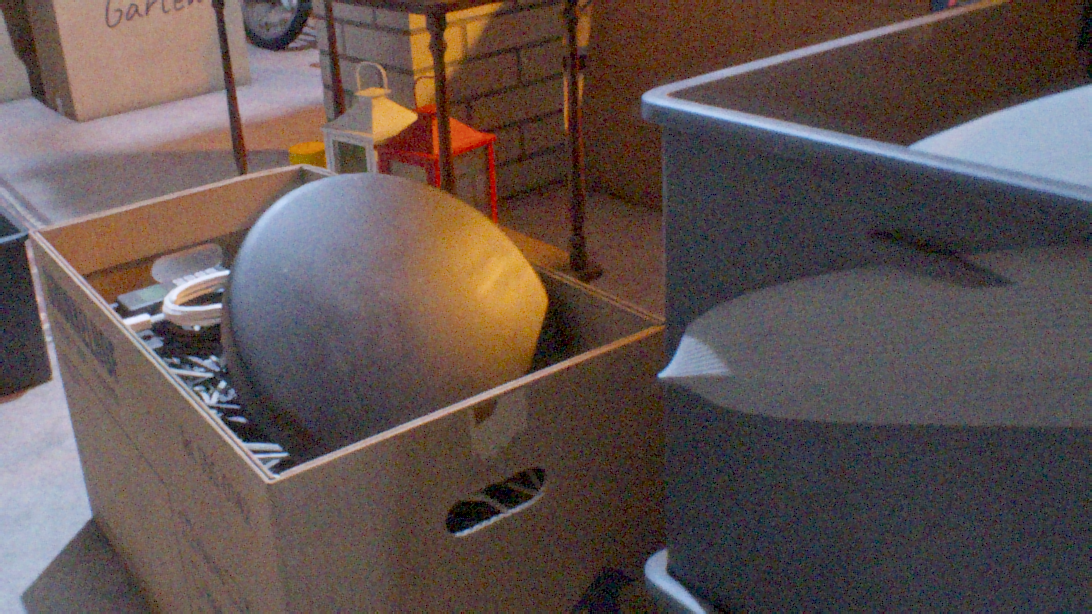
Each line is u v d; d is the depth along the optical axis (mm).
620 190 2112
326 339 809
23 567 1210
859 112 641
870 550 513
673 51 1972
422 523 734
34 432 1493
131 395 929
